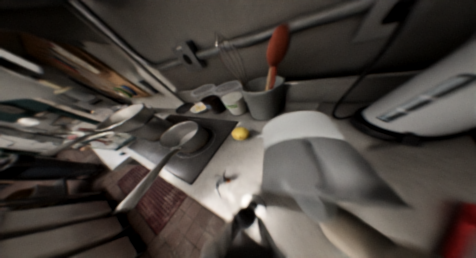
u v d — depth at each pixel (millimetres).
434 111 156
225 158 312
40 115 977
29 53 850
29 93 1021
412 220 150
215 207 230
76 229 825
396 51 225
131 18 338
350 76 270
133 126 364
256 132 349
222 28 285
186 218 961
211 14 265
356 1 173
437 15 173
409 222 149
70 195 1198
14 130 1988
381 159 207
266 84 304
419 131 186
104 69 699
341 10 185
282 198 208
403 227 148
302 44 264
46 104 404
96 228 885
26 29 267
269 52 161
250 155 295
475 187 154
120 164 573
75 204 1046
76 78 1149
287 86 345
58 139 2394
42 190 1344
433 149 196
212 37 315
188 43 335
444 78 139
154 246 883
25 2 257
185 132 428
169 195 1150
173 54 421
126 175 1563
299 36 251
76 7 338
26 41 674
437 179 170
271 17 236
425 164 185
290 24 222
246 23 260
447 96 141
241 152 311
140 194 183
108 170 1794
